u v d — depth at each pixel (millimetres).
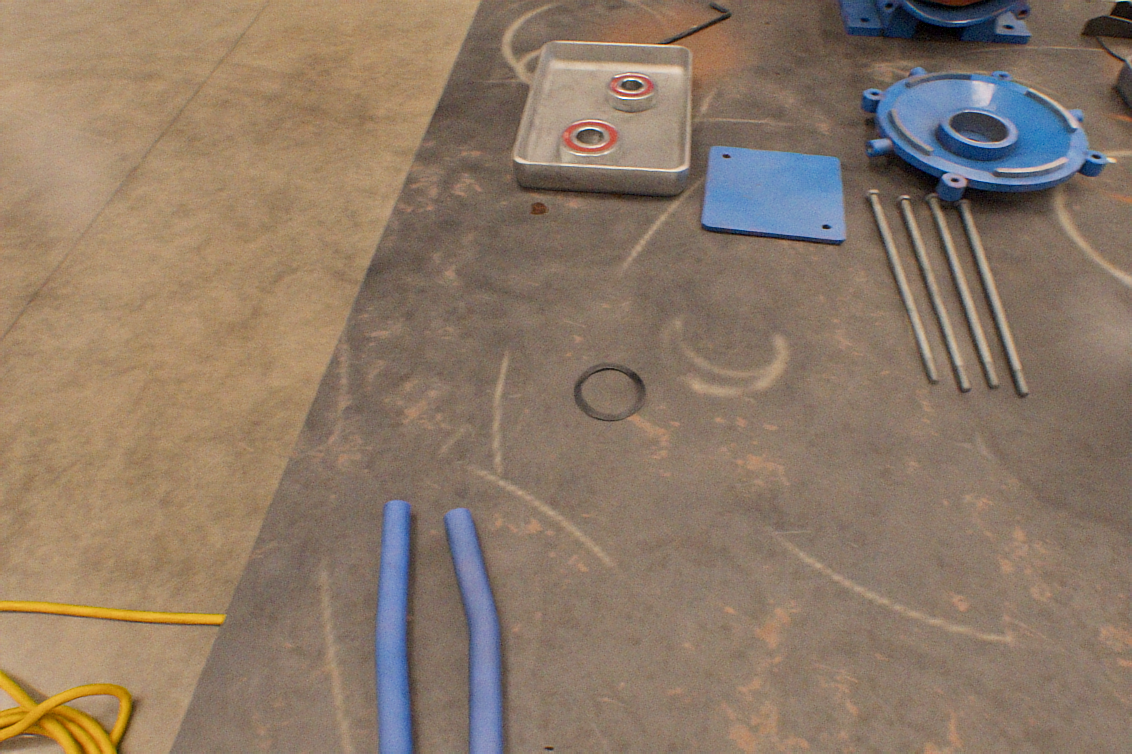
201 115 2167
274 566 347
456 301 453
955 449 380
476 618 317
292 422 1463
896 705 303
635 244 483
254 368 1552
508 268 471
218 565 1275
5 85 2310
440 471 378
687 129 522
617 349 427
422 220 502
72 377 1547
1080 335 427
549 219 500
